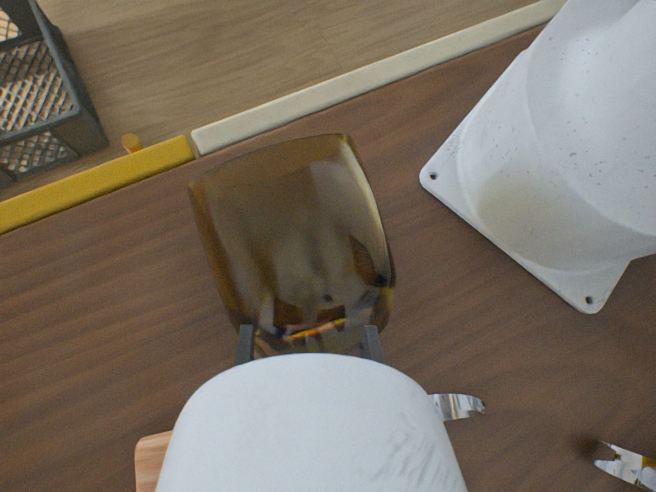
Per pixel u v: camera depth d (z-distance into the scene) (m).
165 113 1.108
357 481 0.079
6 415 0.196
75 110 0.903
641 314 0.241
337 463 0.081
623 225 0.169
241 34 1.193
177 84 1.133
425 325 0.227
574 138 0.176
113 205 0.226
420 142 0.255
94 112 1.074
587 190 0.171
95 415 0.199
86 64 1.120
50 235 0.218
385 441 0.088
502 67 0.275
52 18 1.144
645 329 0.239
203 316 0.216
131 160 0.235
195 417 0.098
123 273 0.217
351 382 0.100
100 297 0.213
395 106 0.259
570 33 0.191
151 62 1.142
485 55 0.276
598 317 0.238
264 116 0.250
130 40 1.152
